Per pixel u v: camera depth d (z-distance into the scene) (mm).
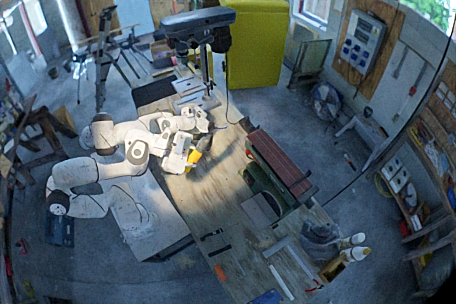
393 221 1111
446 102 675
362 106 2021
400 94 1305
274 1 2045
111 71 3590
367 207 1361
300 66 2409
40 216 1469
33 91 3502
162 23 932
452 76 582
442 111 772
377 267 815
